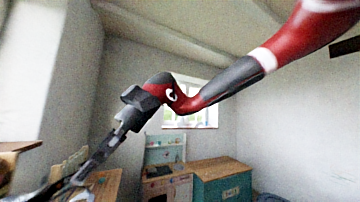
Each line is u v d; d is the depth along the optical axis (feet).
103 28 3.841
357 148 3.088
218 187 3.816
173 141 4.749
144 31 3.914
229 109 6.637
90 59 3.118
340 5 0.495
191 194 3.860
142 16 3.303
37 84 1.722
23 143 1.498
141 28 3.487
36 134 1.668
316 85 3.920
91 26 2.959
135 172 4.064
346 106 3.318
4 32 1.624
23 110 1.631
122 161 3.916
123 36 4.243
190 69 5.641
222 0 2.713
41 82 1.743
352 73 3.283
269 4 2.742
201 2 2.791
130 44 4.437
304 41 0.713
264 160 5.188
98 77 3.844
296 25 0.688
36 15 1.793
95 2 2.791
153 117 4.559
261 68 0.850
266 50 0.836
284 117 4.663
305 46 0.733
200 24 3.469
